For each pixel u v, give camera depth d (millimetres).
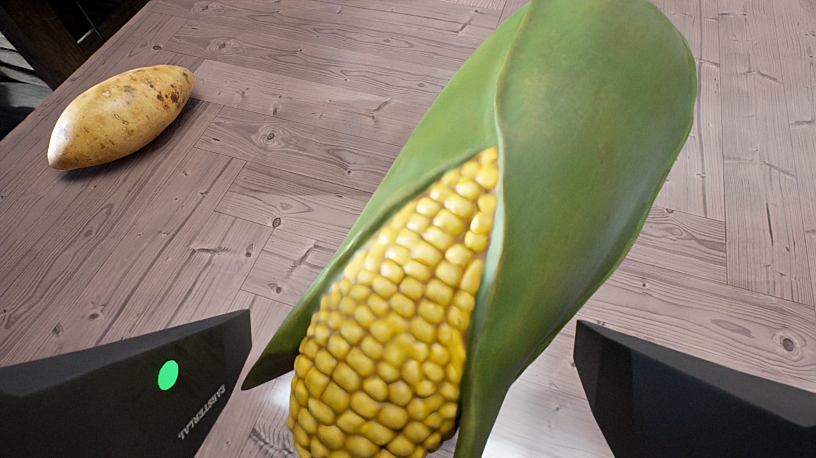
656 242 290
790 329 258
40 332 270
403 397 82
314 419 88
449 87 108
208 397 91
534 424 235
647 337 258
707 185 312
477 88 98
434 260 84
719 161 323
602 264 102
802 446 51
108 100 303
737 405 59
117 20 1183
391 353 83
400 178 95
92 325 271
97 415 65
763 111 347
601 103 90
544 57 92
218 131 352
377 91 371
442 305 83
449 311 83
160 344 77
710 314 264
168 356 78
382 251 89
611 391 88
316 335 91
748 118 344
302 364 92
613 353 88
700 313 264
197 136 350
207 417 91
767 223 295
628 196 97
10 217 315
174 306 276
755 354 251
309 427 87
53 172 335
